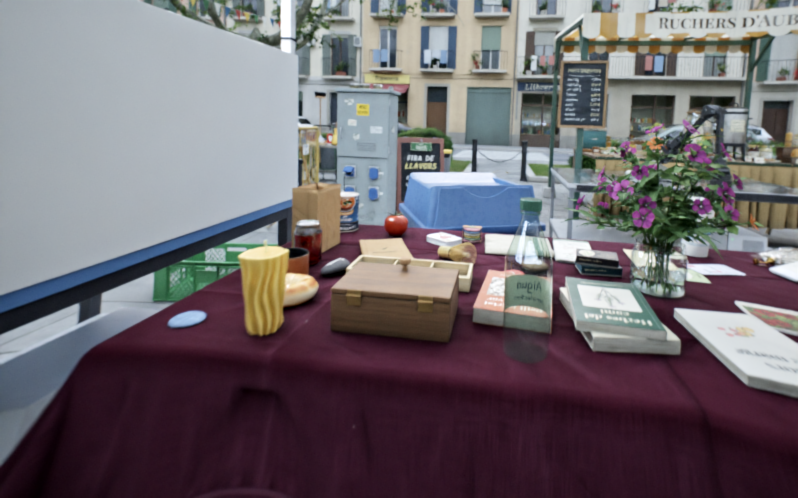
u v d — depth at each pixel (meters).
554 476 0.569
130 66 0.960
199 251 1.218
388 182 3.963
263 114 1.477
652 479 0.546
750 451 0.533
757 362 0.644
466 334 0.713
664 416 0.546
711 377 0.620
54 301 0.871
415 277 0.761
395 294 0.690
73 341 1.329
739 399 0.580
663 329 0.670
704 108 2.967
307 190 1.111
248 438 0.649
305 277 0.851
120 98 0.939
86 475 0.668
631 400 0.558
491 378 0.592
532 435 0.566
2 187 0.775
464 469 0.587
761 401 0.584
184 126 1.121
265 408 0.652
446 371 0.605
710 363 0.655
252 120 1.416
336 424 0.604
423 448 0.594
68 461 0.670
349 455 0.606
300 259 0.926
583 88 4.192
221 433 0.651
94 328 1.390
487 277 0.903
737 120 4.157
